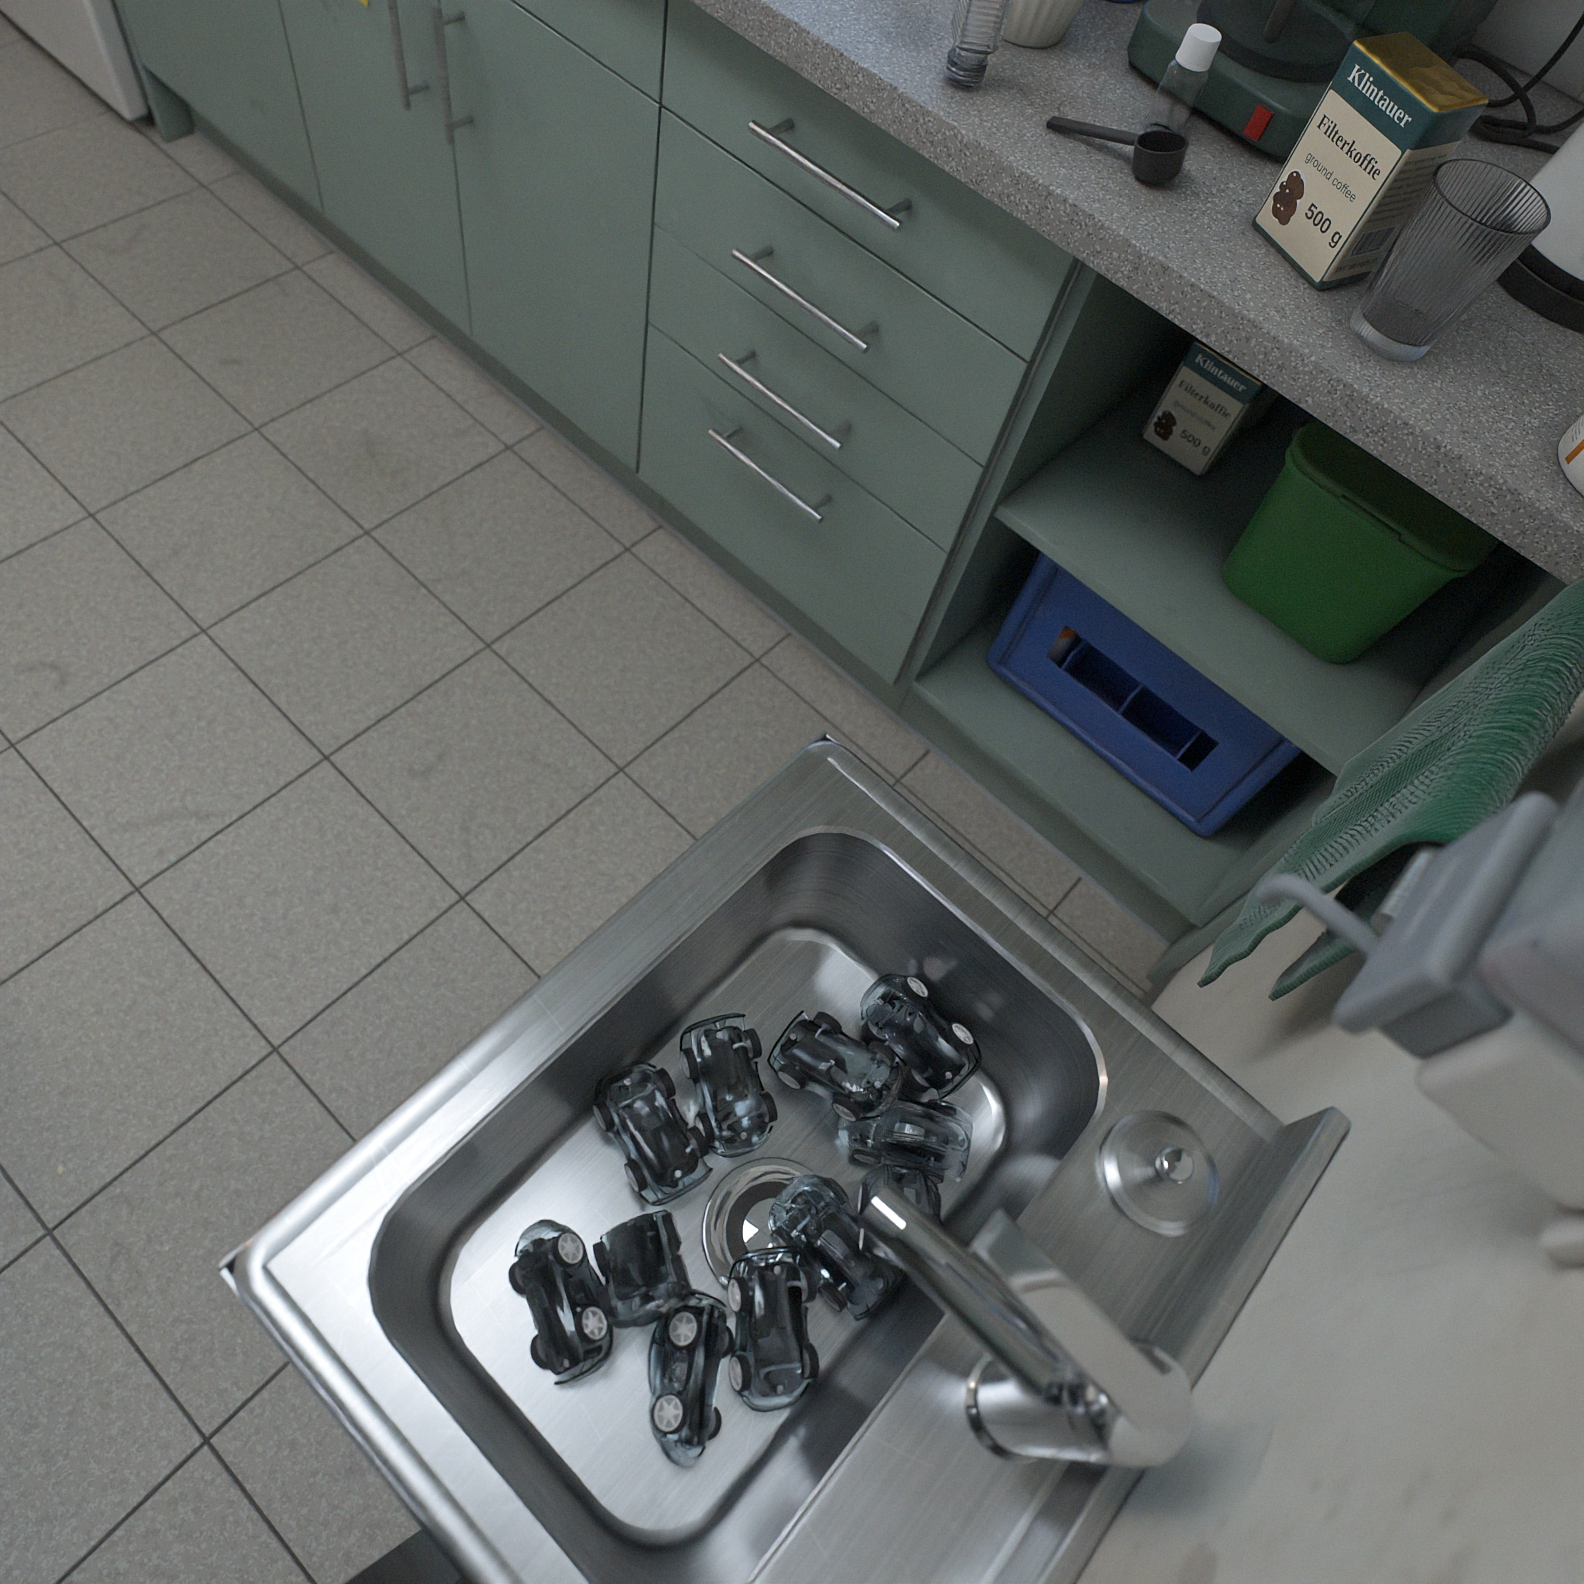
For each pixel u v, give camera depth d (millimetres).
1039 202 963
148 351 1933
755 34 1060
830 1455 549
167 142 2206
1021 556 1589
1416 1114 549
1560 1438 313
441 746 1635
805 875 744
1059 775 1558
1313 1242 539
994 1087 760
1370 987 365
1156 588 1274
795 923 795
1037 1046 706
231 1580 1133
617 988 633
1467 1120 361
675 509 1847
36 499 1748
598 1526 597
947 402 1222
